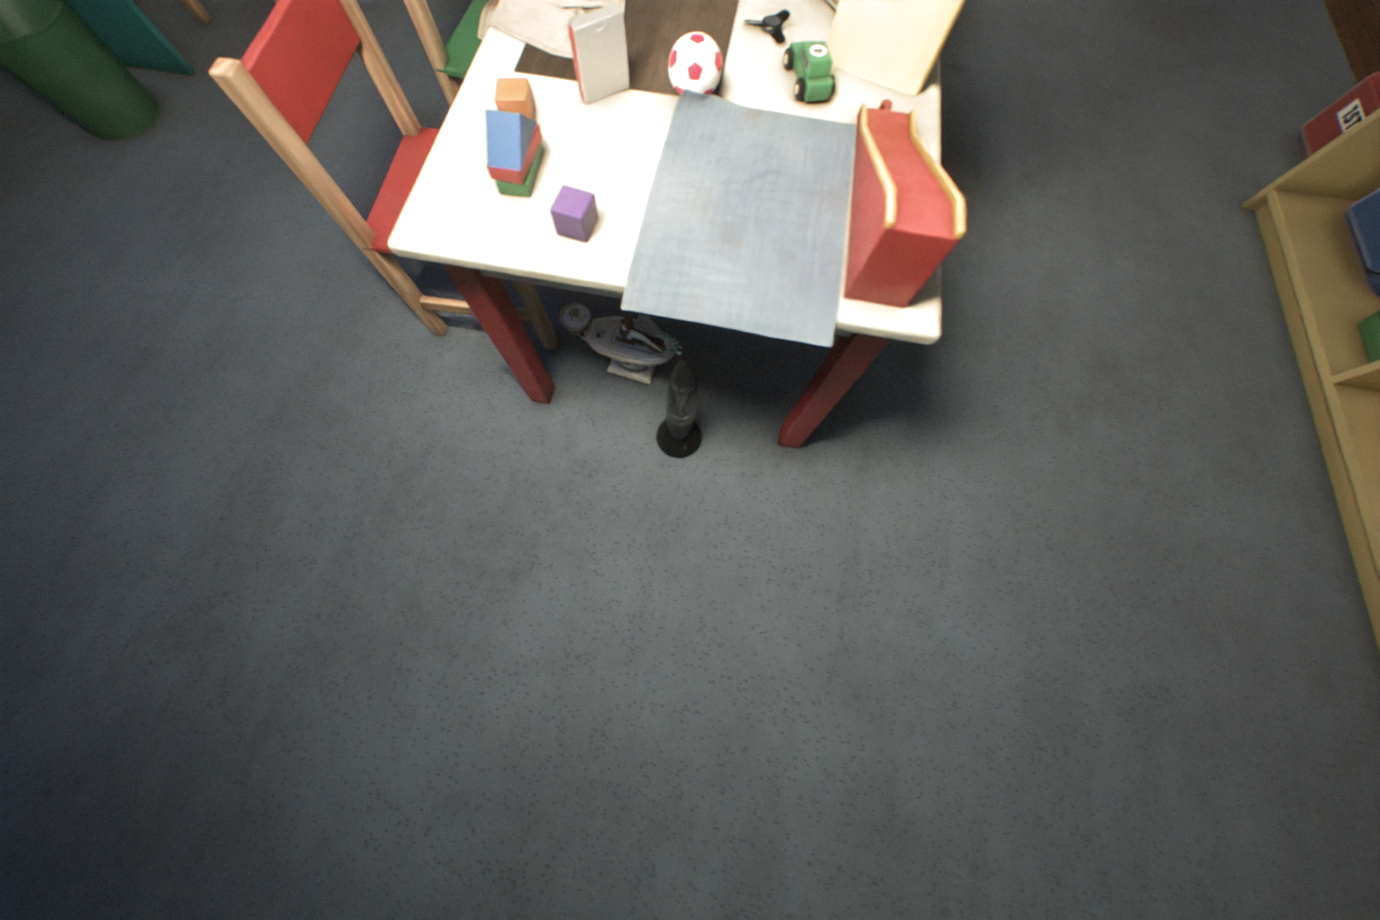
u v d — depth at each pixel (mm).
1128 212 1276
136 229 1199
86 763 826
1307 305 1109
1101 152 1346
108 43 1330
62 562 935
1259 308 1182
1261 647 923
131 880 775
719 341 1124
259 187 1251
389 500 986
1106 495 1017
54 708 853
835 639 914
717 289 551
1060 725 873
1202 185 1312
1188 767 854
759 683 886
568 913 771
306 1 655
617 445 1034
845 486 1014
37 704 854
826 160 620
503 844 800
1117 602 946
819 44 627
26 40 1071
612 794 825
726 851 802
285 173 1268
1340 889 800
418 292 987
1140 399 1094
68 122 1314
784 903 780
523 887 781
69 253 1172
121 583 924
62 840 791
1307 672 910
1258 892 797
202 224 1208
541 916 769
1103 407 1085
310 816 807
